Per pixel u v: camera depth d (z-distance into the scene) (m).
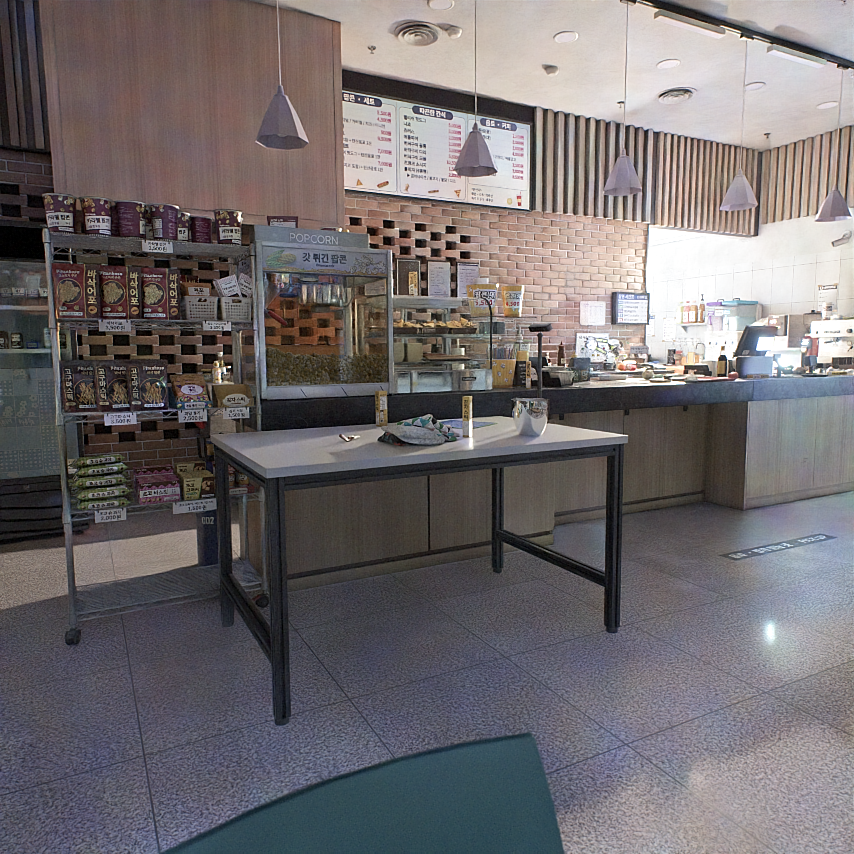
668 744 1.909
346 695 2.184
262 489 2.888
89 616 2.857
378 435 2.617
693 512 4.562
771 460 4.686
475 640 2.585
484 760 0.542
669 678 2.285
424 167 5.537
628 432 4.459
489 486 3.585
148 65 3.953
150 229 2.736
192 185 4.123
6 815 1.648
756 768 1.802
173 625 2.752
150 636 2.650
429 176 5.566
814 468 4.927
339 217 4.577
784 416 4.709
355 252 3.145
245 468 2.231
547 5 4.266
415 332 3.491
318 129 4.458
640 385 4.028
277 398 3.031
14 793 1.728
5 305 3.885
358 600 3.004
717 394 4.335
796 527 4.175
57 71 3.751
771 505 4.752
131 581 2.965
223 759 1.853
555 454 2.430
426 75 5.325
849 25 4.601
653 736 1.947
